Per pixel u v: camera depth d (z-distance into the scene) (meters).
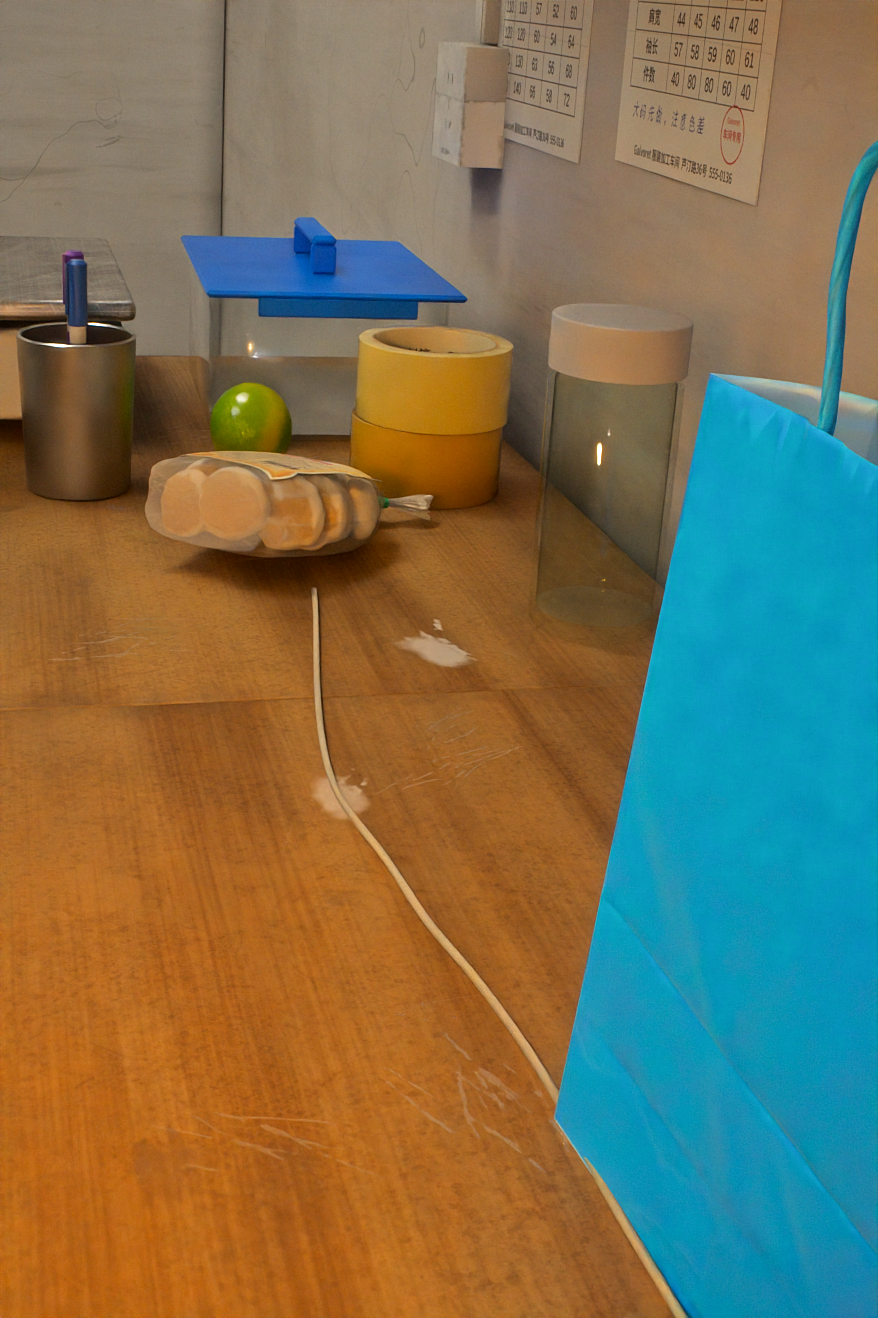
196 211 2.809
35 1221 0.440
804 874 0.367
